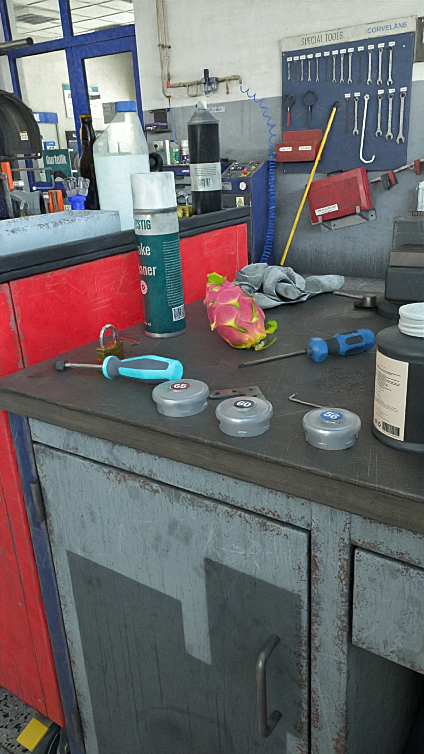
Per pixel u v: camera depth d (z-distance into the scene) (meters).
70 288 0.929
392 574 0.538
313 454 0.556
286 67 4.962
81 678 0.925
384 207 4.903
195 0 5.243
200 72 5.433
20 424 0.796
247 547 0.630
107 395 0.720
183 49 5.455
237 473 0.593
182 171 5.261
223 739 0.766
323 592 0.592
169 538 0.697
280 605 0.630
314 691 0.645
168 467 0.663
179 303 0.920
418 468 0.524
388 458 0.542
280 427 0.613
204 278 1.228
